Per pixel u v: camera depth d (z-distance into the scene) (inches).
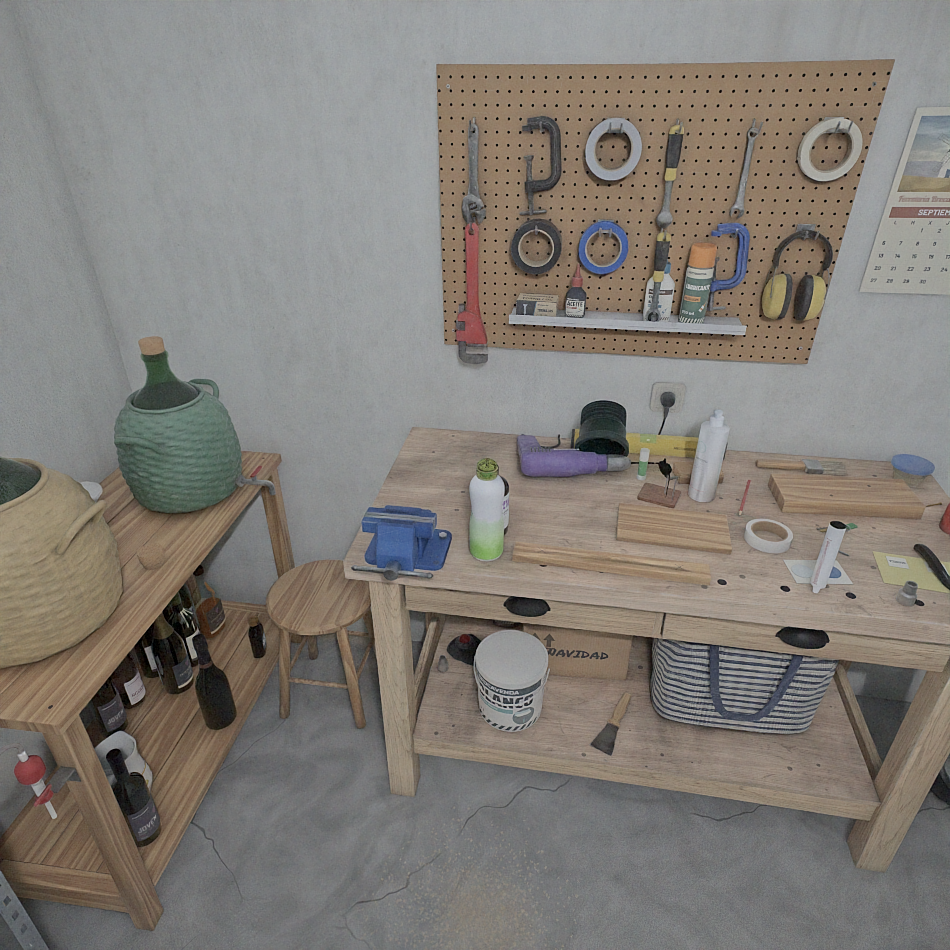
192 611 88.33
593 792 76.43
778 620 53.23
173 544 66.72
